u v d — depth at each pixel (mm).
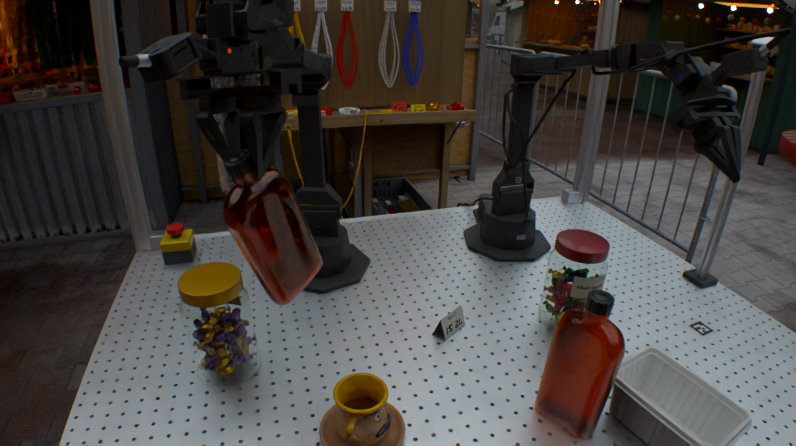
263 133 463
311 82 706
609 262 992
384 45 1686
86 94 2298
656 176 4076
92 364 641
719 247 2705
